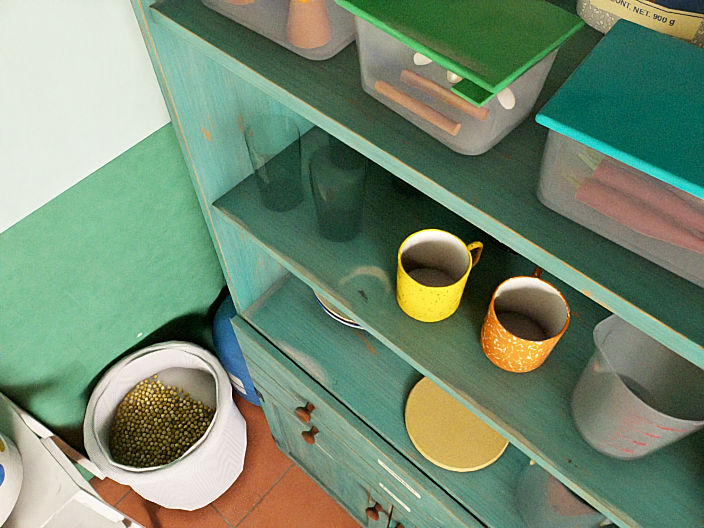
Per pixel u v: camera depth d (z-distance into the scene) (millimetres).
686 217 390
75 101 991
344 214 797
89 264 1225
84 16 920
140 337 1508
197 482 1458
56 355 1304
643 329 385
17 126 937
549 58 518
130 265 1325
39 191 1036
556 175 441
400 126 470
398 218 793
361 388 969
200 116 699
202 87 676
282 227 785
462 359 678
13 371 1230
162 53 607
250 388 1633
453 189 433
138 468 1316
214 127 728
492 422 640
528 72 507
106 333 1394
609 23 522
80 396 1453
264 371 1148
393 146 458
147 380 1551
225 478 1565
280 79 503
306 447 1413
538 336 689
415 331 698
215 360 1468
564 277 406
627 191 404
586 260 398
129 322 1438
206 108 699
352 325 1005
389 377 980
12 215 1021
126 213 1225
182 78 646
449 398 950
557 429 632
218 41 533
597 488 598
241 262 953
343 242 771
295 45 522
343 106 484
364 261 754
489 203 426
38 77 919
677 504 589
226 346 1559
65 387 1389
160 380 1552
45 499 1090
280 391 1161
